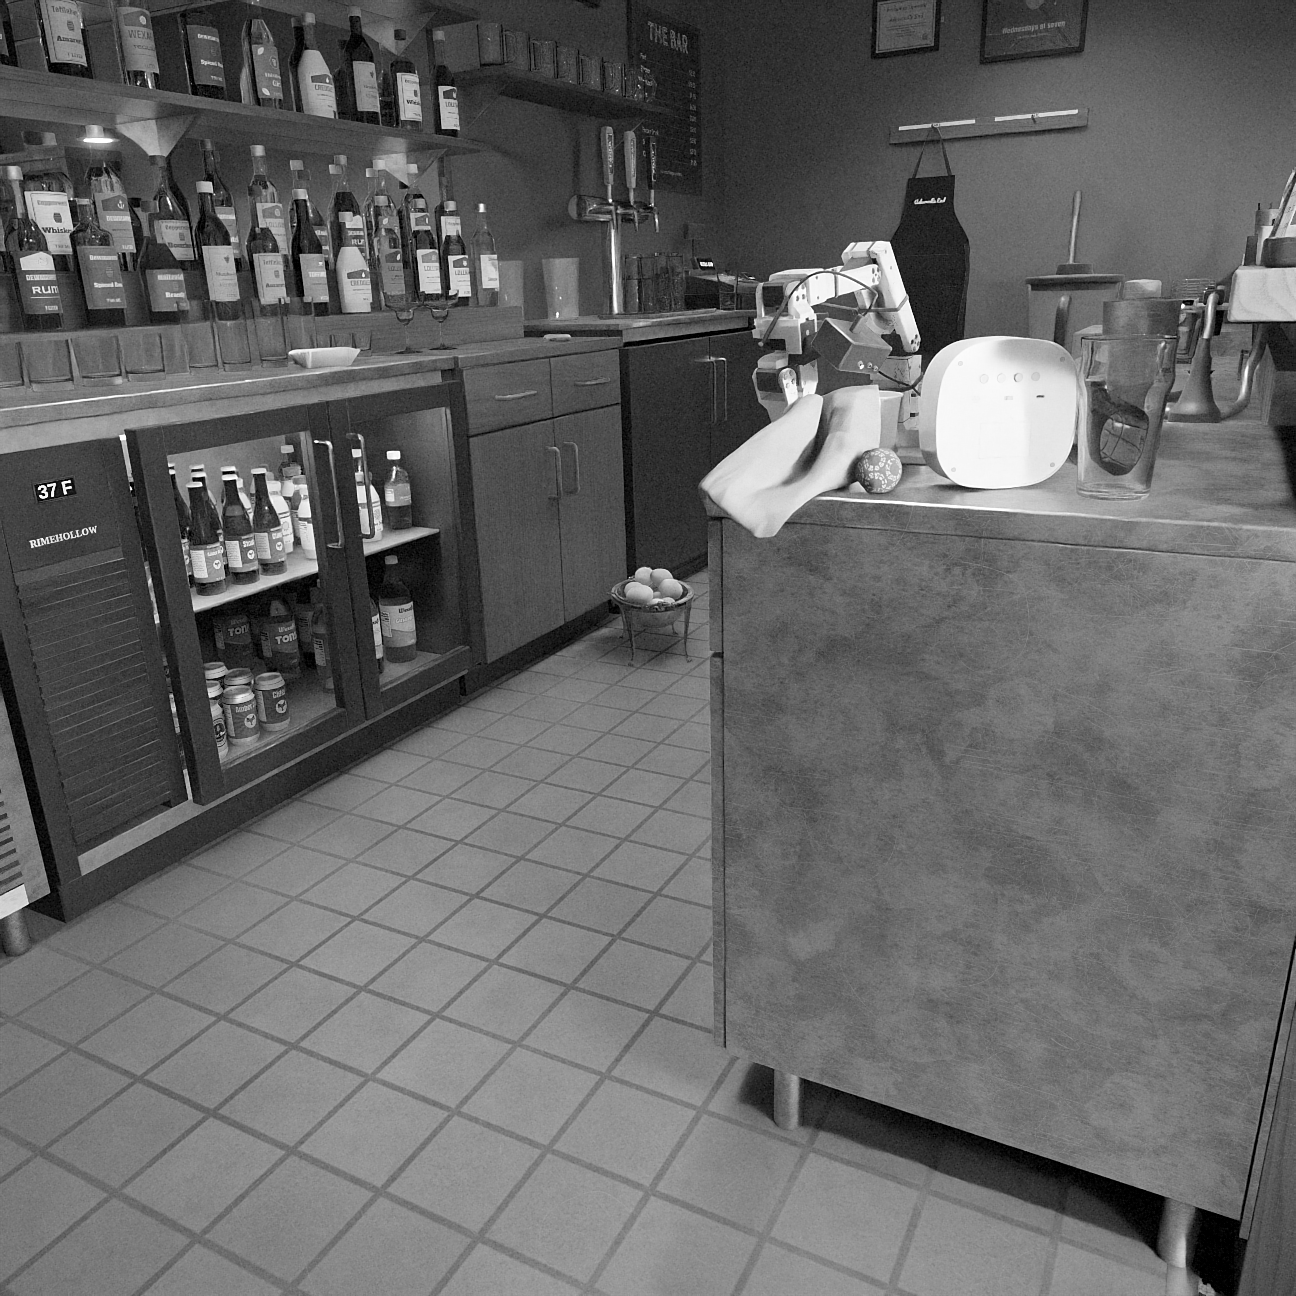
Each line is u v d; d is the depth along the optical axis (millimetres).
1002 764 1089
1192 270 4444
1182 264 4454
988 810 1111
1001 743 1082
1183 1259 1196
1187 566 952
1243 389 2147
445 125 3193
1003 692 1066
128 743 1942
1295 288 829
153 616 1962
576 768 2493
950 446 1084
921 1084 1253
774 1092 1415
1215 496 1036
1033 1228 1256
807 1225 1270
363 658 2427
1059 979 1130
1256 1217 1106
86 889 1966
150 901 1999
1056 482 1130
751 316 4222
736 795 1255
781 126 5050
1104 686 1017
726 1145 1392
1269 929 1013
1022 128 4564
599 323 3338
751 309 4483
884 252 1179
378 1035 1619
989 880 1134
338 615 2338
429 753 2600
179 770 2057
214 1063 1571
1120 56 4340
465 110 3482
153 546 1914
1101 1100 1149
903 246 4890
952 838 1140
